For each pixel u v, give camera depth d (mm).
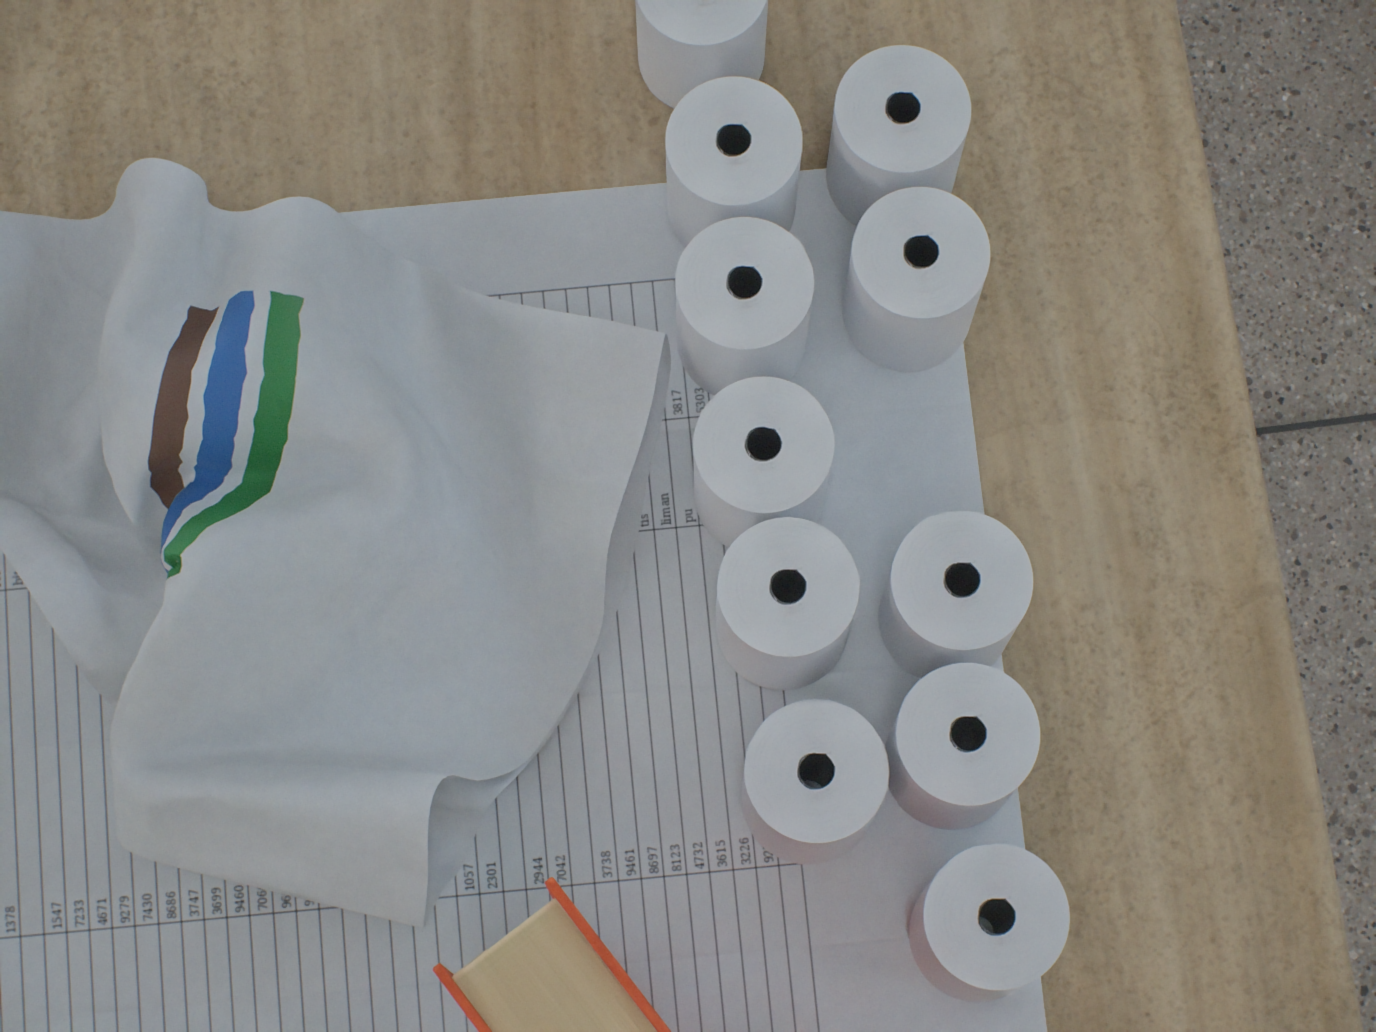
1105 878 848
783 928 844
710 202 838
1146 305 890
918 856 849
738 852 850
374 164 901
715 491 817
